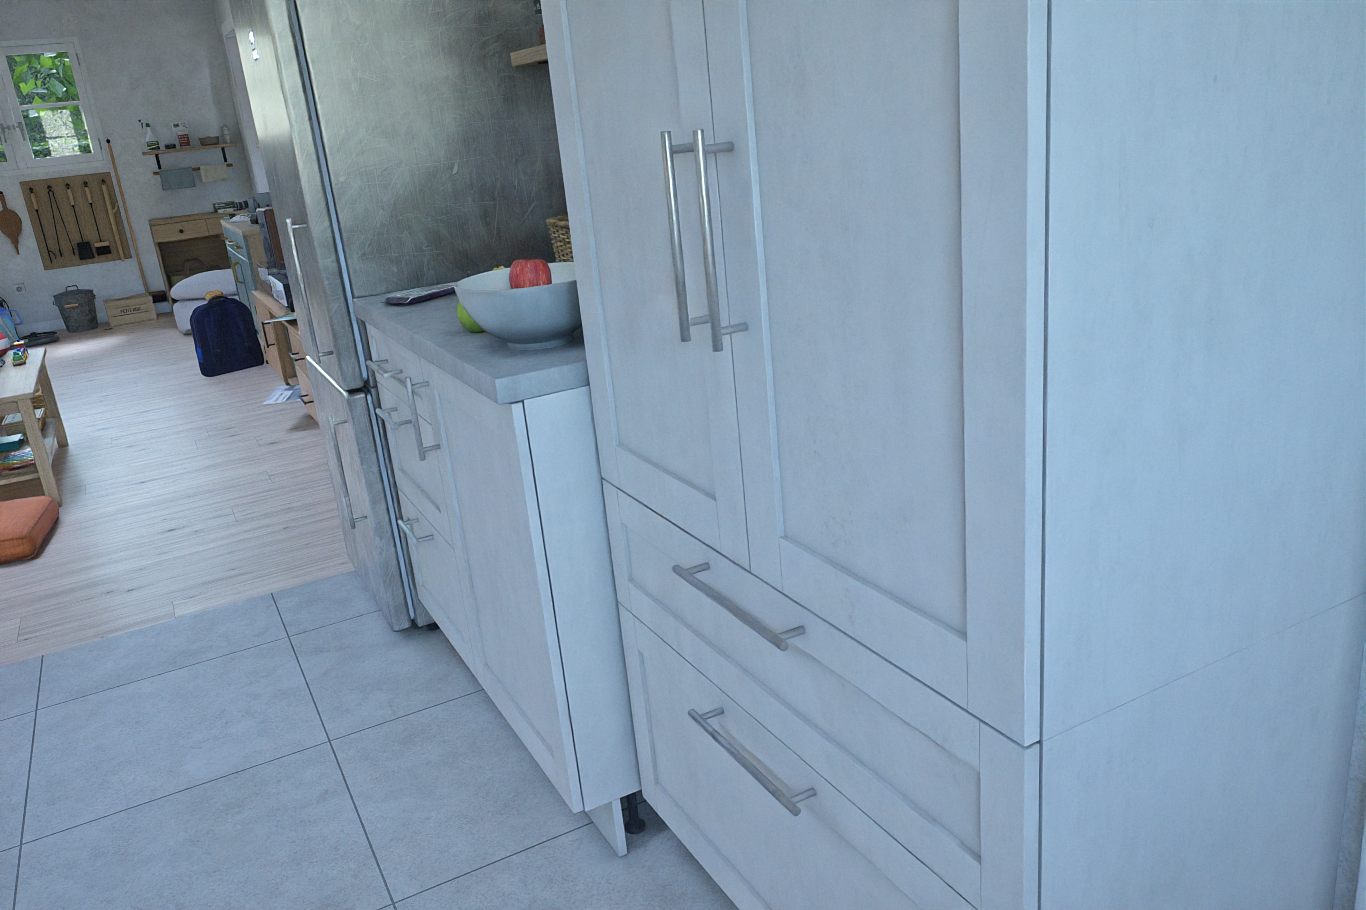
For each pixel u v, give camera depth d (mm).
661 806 1784
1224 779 1061
